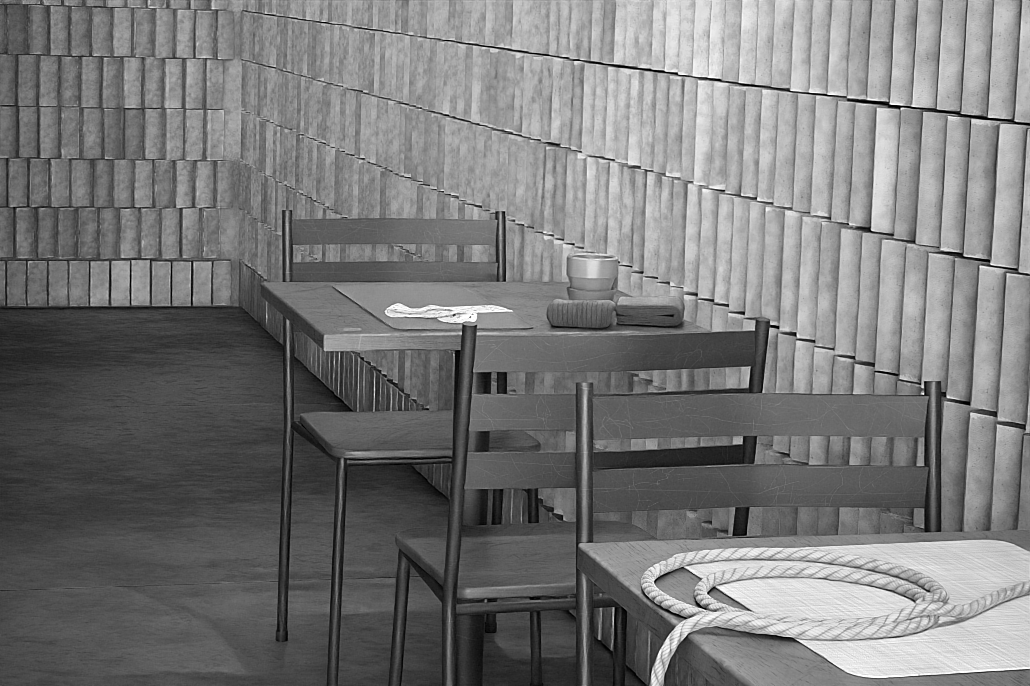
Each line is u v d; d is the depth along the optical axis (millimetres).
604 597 3350
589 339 3207
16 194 8948
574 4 4827
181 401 7208
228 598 4977
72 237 9034
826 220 3616
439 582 3380
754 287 3873
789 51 3733
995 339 3062
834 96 3594
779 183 3748
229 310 9148
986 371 3076
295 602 4962
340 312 3815
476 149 5599
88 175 9022
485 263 4673
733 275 3952
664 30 4316
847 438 3526
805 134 3661
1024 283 2981
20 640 4624
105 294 9085
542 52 5060
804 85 3673
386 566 5285
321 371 7574
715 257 4069
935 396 2810
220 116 9107
